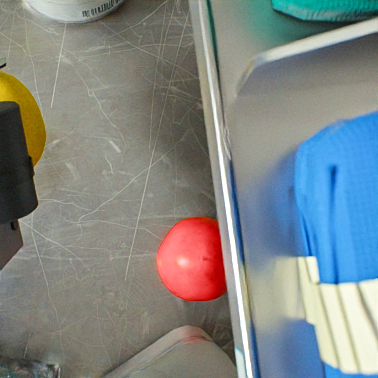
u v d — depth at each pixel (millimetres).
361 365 211
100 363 686
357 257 213
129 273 691
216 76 306
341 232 217
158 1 707
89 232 692
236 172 308
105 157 697
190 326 660
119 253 692
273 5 312
